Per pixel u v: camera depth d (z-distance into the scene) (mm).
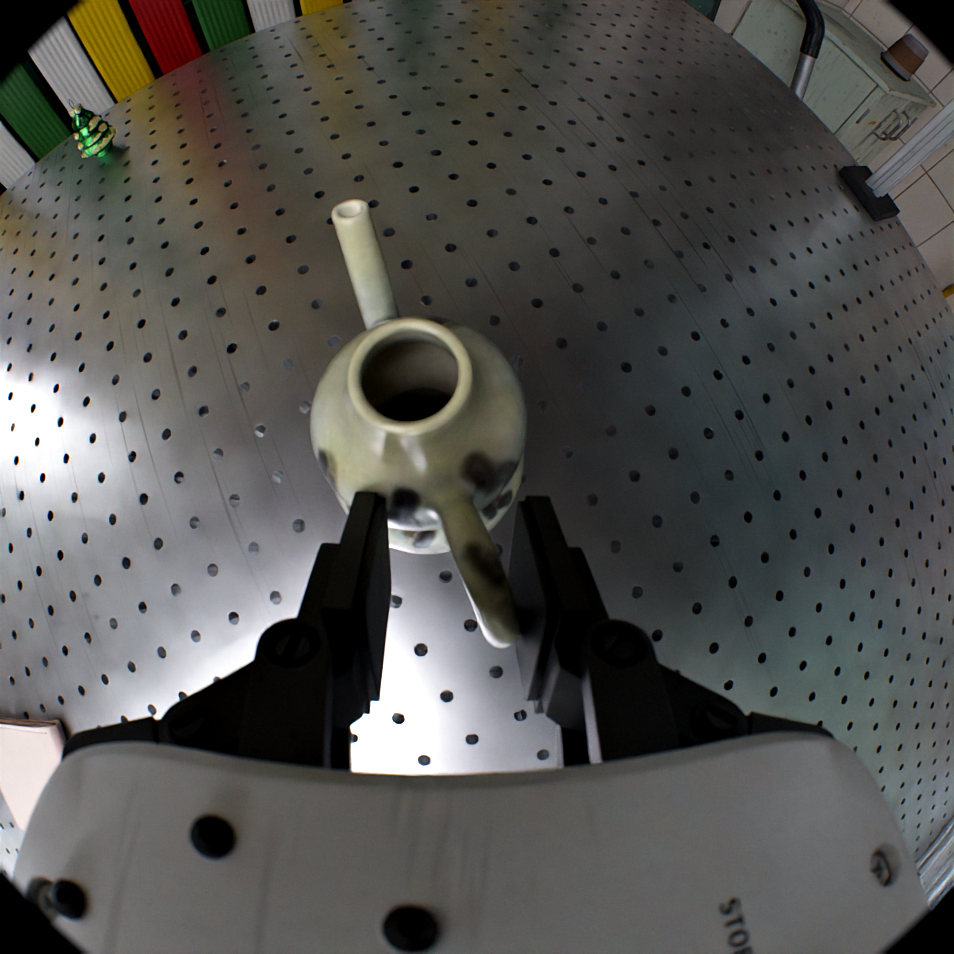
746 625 213
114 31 197
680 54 285
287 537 197
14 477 184
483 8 273
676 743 53
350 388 83
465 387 84
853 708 207
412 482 100
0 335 194
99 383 198
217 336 208
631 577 208
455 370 136
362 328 214
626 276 232
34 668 168
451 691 193
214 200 220
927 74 407
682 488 216
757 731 60
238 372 206
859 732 205
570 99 254
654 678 64
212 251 215
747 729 59
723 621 208
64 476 189
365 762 184
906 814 196
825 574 217
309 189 225
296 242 219
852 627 214
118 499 191
